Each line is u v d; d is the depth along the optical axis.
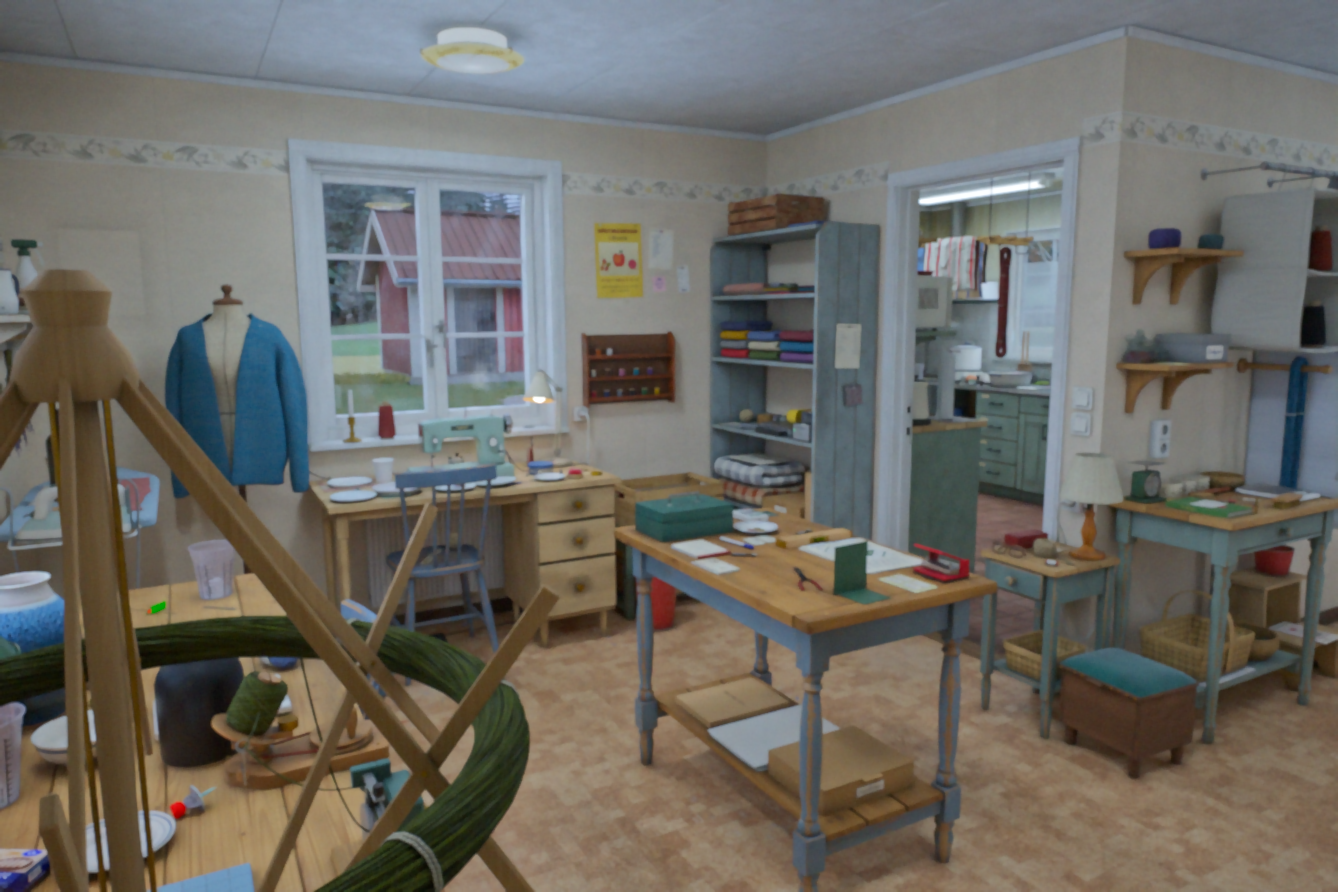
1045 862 2.362
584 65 3.413
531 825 2.545
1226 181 3.343
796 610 2.027
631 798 2.684
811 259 4.525
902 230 3.982
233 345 3.328
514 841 2.469
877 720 3.187
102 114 3.348
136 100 3.394
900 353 4.067
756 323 4.551
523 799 2.682
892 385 4.078
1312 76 3.504
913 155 3.858
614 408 4.539
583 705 3.322
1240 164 3.372
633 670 3.645
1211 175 3.293
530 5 2.745
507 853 2.414
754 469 4.501
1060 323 3.262
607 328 4.465
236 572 3.771
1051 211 7.085
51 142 3.283
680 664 3.704
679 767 2.865
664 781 2.780
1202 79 3.197
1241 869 2.328
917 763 2.882
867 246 4.029
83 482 0.522
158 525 3.608
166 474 3.599
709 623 4.191
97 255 3.395
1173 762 2.869
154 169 3.450
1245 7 2.799
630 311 4.515
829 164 4.348
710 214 4.671
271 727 1.372
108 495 0.602
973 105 3.554
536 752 2.968
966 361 7.546
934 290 4.295
